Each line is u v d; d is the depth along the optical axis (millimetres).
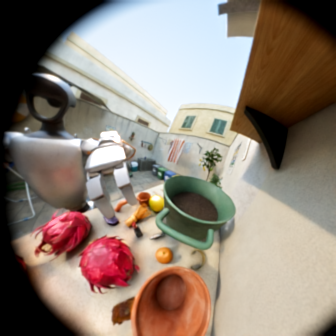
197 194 337
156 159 2710
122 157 75
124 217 130
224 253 137
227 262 96
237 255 92
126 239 79
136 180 1462
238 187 348
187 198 272
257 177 194
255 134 177
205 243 61
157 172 2326
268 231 67
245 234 124
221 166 1934
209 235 75
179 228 121
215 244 184
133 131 1330
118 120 686
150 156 2675
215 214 232
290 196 52
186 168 2299
